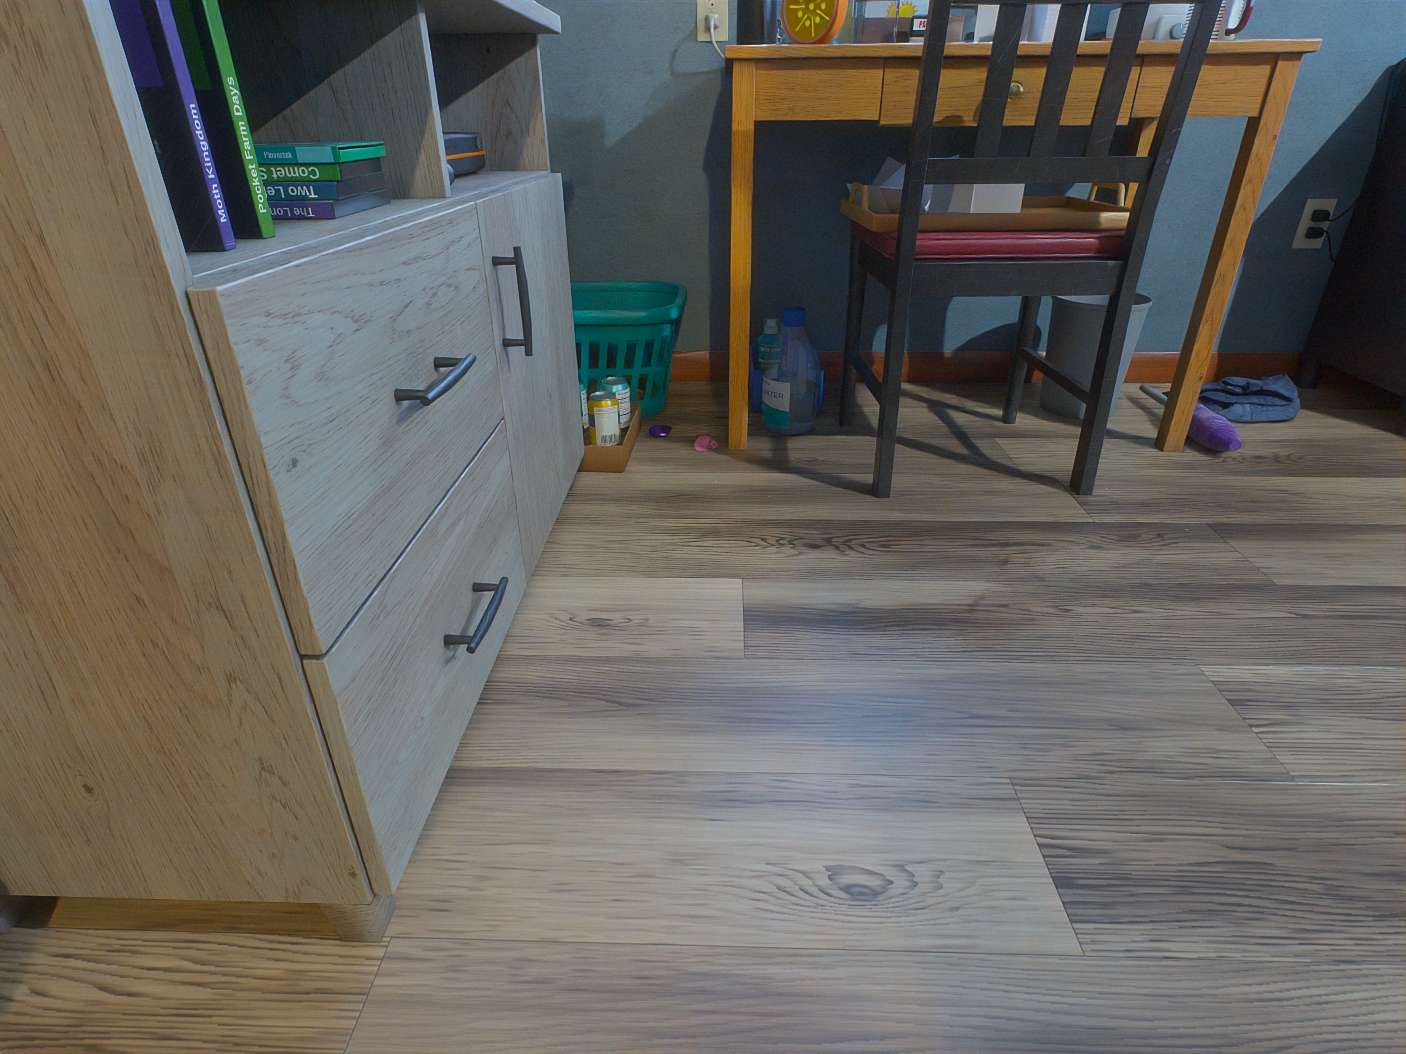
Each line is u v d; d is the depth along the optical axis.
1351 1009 0.622
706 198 1.903
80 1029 0.616
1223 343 2.026
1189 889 0.720
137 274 0.407
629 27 1.742
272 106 0.796
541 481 1.150
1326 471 1.555
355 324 0.570
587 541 1.320
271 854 0.620
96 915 0.704
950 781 0.839
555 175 1.226
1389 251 1.752
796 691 0.972
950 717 0.928
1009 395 1.775
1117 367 1.367
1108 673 0.998
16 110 0.373
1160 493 1.470
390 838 0.639
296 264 0.492
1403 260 1.716
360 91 0.787
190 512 0.474
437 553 0.737
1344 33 1.702
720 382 2.105
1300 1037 0.604
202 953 0.671
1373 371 1.793
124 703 0.549
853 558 1.263
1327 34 1.704
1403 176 1.718
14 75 0.366
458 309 0.788
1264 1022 0.614
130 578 0.498
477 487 0.854
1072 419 1.830
